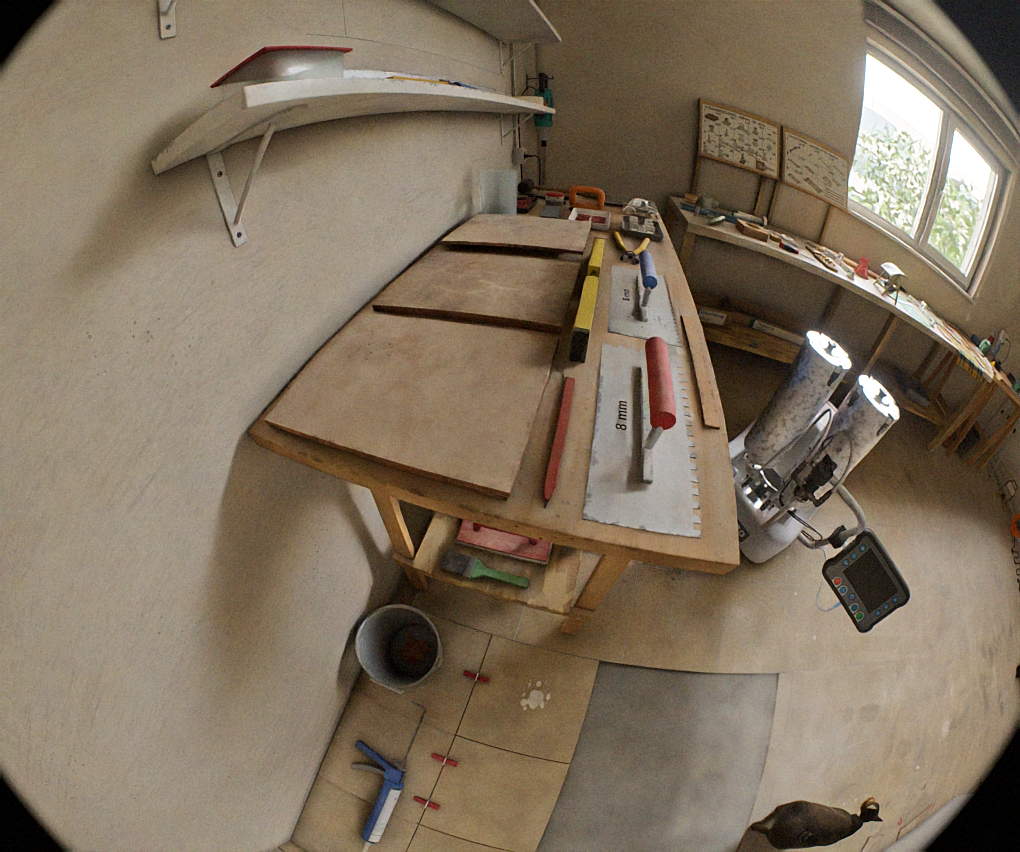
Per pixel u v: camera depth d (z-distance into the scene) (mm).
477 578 771
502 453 335
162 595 261
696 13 615
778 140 916
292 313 439
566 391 402
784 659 686
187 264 254
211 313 306
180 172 196
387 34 346
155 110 126
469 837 454
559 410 392
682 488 312
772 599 839
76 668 105
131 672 182
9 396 80
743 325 1532
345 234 494
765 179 1116
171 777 160
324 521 606
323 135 361
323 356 463
